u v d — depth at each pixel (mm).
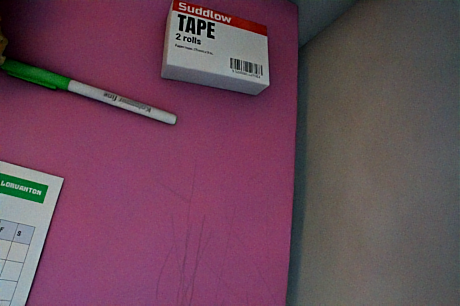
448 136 198
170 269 214
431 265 191
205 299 221
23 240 172
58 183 189
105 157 209
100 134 211
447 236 185
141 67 235
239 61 247
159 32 249
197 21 236
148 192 219
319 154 347
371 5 300
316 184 341
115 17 233
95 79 216
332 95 343
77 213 193
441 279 182
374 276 236
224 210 244
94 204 200
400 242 220
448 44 208
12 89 187
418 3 240
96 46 221
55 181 189
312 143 364
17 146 183
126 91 226
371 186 262
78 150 201
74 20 216
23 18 198
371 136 274
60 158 195
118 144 216
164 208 222
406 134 235
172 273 214
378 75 277
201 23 238
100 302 187
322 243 310
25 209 177
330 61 358
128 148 218
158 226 217
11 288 164
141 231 211
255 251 249
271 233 260
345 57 331
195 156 242
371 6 299
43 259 177
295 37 324
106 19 229
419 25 237
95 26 223
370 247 248
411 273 204
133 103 216
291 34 322
